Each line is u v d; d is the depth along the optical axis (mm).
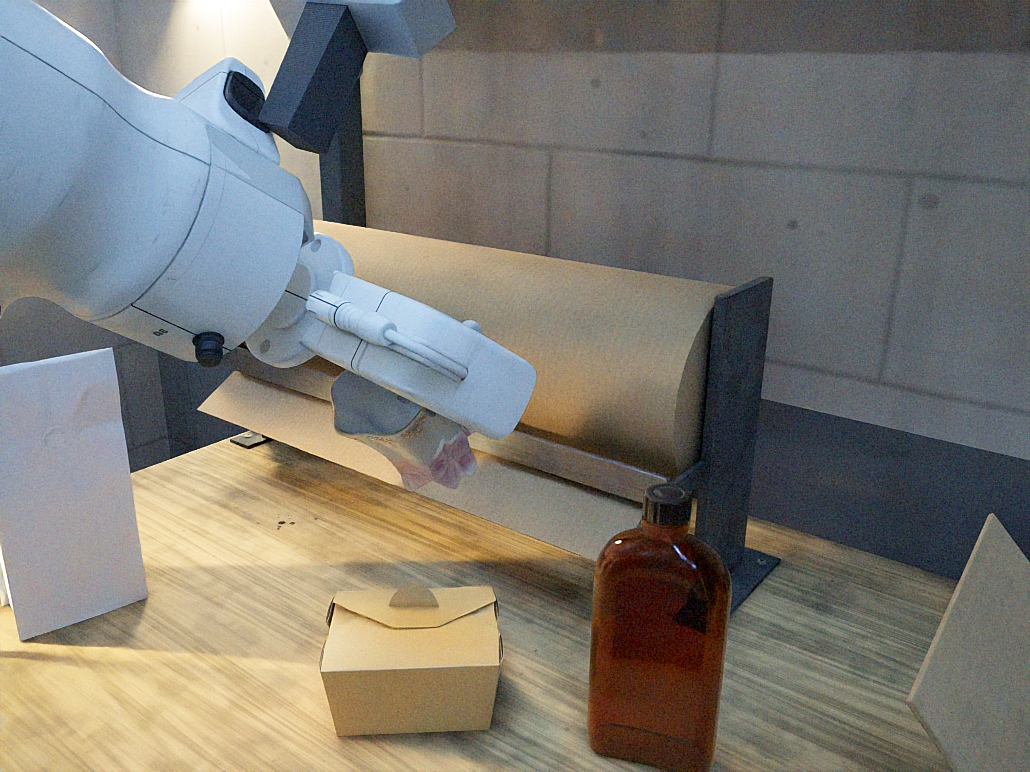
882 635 804
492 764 650
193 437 1714
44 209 272
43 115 263
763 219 922
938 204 819
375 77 1194
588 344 795
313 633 797
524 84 1055
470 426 364
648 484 760
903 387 881
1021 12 743
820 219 887
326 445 957
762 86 887
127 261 300
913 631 810
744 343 789
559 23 1006
